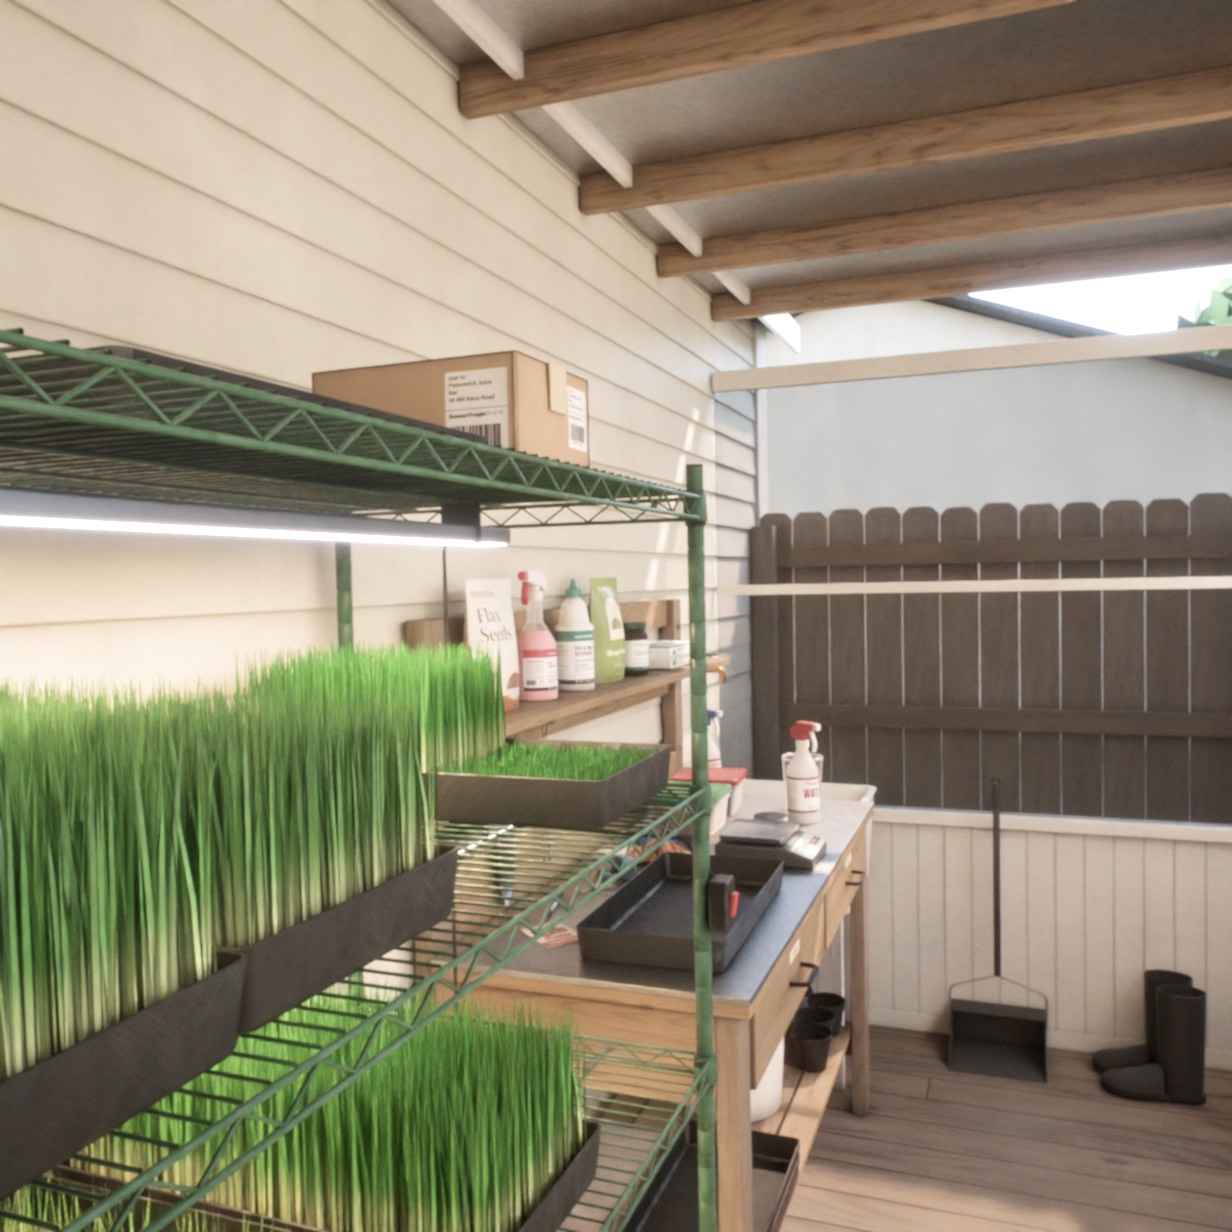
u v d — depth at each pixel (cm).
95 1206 49.3
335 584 169.1
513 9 187.2
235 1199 106.0
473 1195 95.0
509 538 148.9
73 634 122.8
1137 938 335.9
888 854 362.4
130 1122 109.8
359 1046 118.2
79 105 123.4
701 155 253.0
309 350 163.6
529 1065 105.7
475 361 127.1
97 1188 106.6
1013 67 212.5
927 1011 359.9
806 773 281.4
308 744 74.3
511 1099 103.6
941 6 175.3
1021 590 344.4
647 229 306.5
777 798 315.3
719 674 350.8
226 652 146.0
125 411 72.0
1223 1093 313.5
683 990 170.0
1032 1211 257.6
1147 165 265.6
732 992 168.7
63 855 54.8
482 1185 96.0
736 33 187.6
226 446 86.3
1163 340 325.9
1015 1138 290.9
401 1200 99.6
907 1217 256.2
